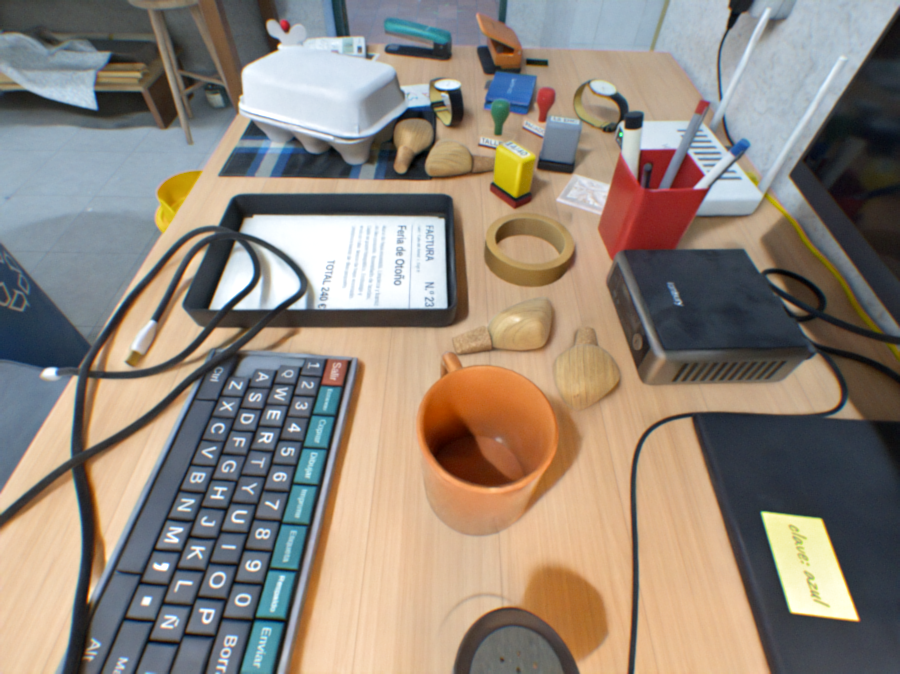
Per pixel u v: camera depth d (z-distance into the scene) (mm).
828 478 328
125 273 1526
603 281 472
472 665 184
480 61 809
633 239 455
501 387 298
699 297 388
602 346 419
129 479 334
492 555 306
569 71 798
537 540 313
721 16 724
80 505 314
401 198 513
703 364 361
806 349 359
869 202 294
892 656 261
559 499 331
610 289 442
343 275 459
